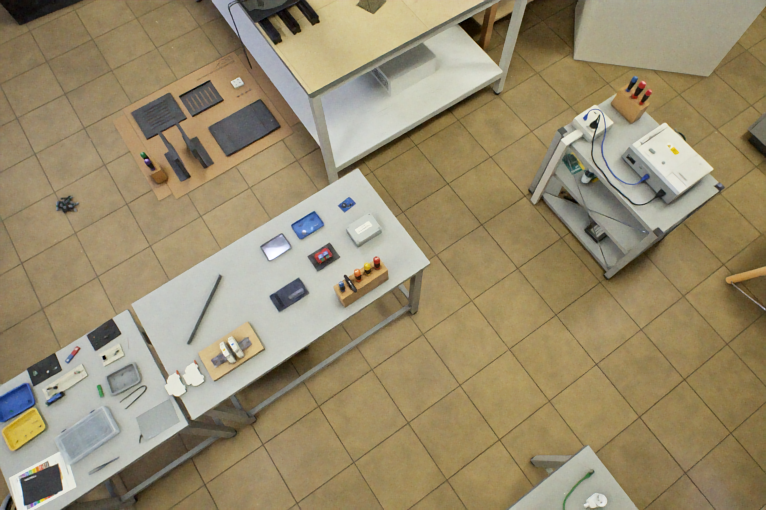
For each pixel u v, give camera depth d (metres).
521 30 3.562
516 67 3.449
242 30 3.264
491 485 2.546
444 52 3.198
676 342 2.795
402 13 2.417
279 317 2.068
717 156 3.207
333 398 2.695
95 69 3.452
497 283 2.915
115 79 3.421
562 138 2.548
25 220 3.058
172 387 1.955
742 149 3.225
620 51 3.345
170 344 2.030
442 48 3.209
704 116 3.312
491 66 3.159
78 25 3.589
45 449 1.912
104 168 3.181
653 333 2.813
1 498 2.526
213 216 3.064
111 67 3.457
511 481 2.553
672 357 2.766
